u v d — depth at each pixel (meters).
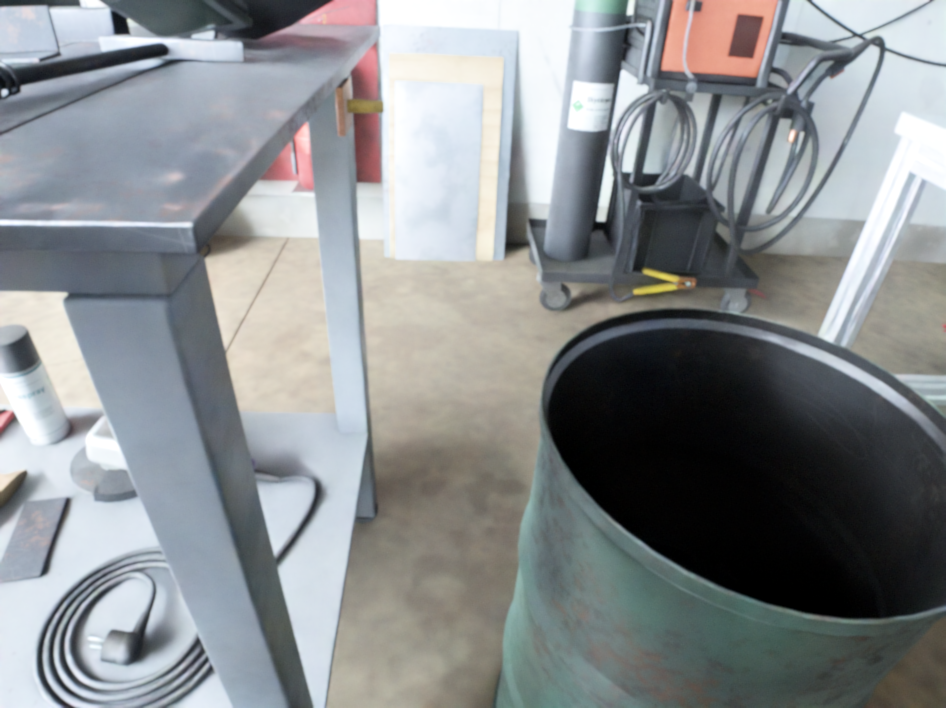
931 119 0.891
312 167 0.736
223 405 0.322
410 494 1.189
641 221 1.679
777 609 0.349
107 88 0.377
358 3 1.731
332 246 0.798
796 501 0.698
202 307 0.290
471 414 1.401
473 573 1.044
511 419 1.393
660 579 0.393
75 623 0.679
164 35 0.528
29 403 0.878
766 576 0.762
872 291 1.057
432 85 1.839
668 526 0.842
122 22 0.563
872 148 2.032
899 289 2.078
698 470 0.772
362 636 0.936
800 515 0.693
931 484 0.515
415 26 1.782
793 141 1.446
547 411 0.528
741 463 0.740
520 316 1.782
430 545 1.089
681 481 0.791
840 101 1.937
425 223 2.015
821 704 0.420
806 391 0.641
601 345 0.629
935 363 1.681
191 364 0.279
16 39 0.467
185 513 0.330
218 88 0.376
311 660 0.672
